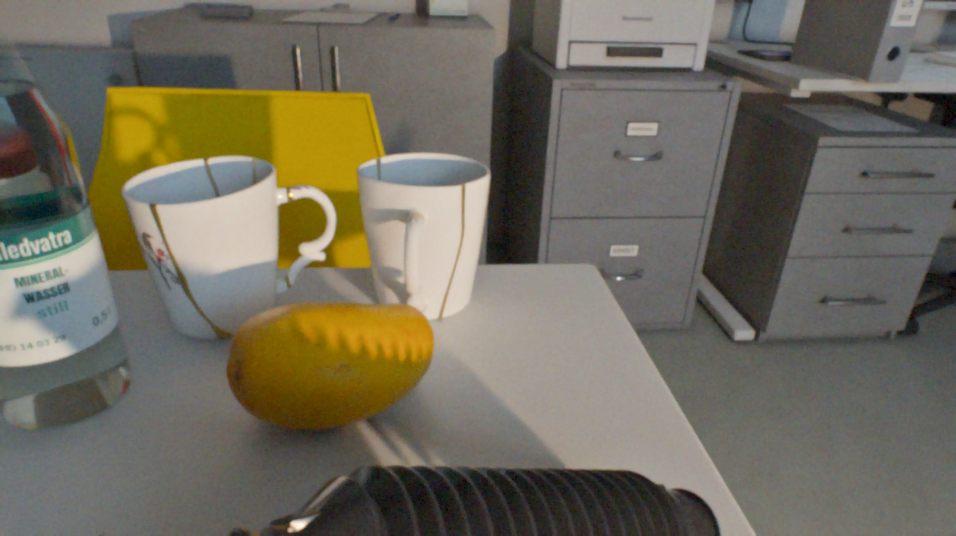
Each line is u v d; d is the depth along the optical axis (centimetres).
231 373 30.9
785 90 150.2
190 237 35.2
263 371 28.9
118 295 44.2
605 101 149.6
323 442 31.6
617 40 157.3
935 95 165.5
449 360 38.3
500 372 37.4
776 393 155.9
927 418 148.9
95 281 31.0
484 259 188.0
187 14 168.2
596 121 151.6
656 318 179.3
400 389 31.8
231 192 42.6
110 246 83.9
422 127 168.4
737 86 151.0
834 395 155.9
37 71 183.0
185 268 36.2
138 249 85.0
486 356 38.8
